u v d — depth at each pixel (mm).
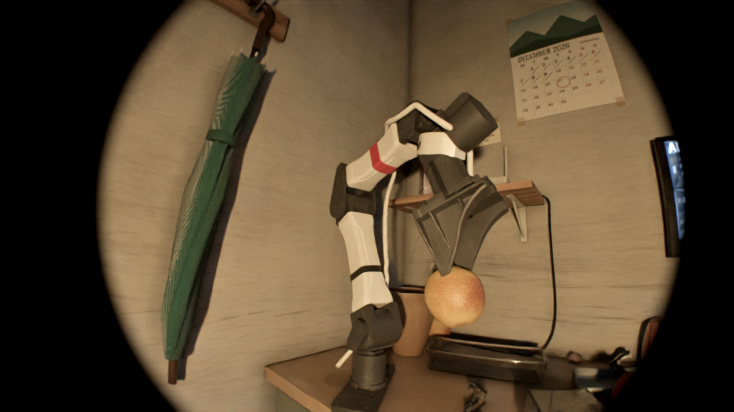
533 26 789
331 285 679
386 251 508
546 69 744
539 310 652
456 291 294
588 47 669
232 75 456
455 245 304
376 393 405
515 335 676
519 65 802
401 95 1040
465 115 334
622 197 576
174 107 423
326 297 662
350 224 529
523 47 802
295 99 639
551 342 617
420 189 855
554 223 669
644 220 536
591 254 601
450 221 316
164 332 351
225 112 451
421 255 910
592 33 663
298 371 490
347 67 801
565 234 647
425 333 620
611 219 585
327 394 409
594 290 581
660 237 506
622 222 568
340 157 746
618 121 602
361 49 864
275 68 598
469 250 366
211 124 450
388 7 1030
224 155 445
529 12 805
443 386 457
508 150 785
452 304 291
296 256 606
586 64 669
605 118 624
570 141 675
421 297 610
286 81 621
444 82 986
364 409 353
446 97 967
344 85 784
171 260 384
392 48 1021
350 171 559
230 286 481
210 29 473
